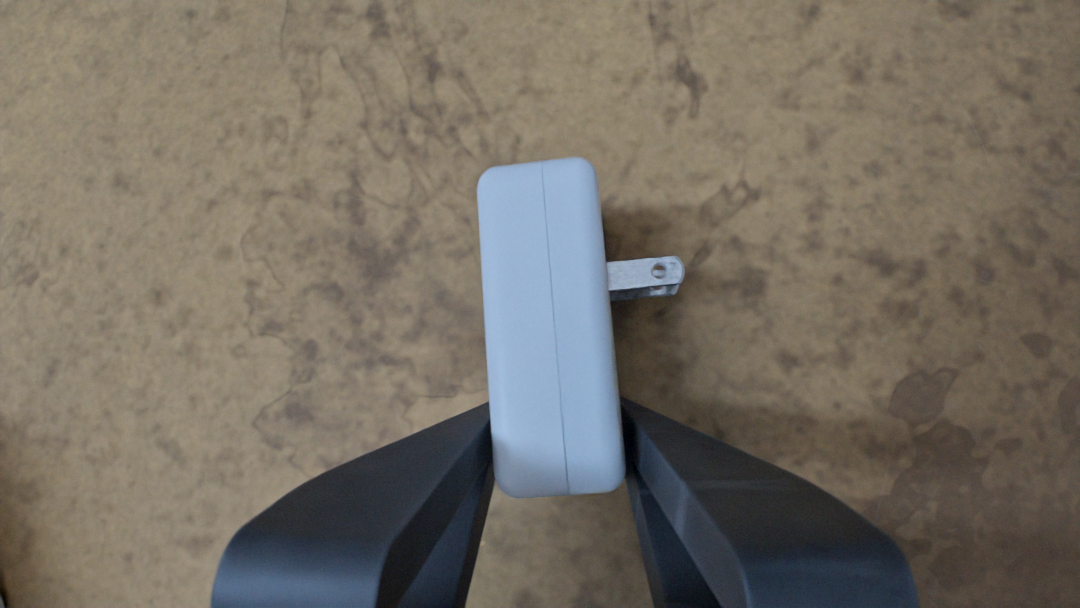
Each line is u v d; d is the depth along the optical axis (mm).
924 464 150
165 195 190
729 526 75
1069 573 142
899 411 153
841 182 165
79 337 185
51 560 174
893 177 164
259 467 171
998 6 169
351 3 194
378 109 186
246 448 172
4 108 204
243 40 197
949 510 148
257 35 197
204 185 189
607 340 116
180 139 193
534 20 185
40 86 204
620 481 113
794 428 156
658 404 161
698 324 163
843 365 157
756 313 162
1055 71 163
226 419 175
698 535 82
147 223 189
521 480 112
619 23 182
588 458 111
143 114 197
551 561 157
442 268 175
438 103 184
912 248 160
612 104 177
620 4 183
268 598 67
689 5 180
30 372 185
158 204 190
